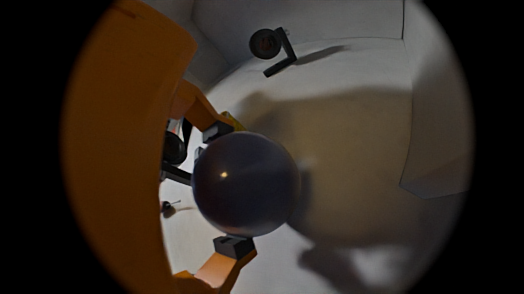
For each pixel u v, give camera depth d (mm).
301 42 254
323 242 52
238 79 317
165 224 145
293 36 249
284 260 55
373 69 95
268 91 180
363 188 57
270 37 155
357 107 87
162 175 91
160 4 128
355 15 111
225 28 338
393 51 87
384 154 58
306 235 60
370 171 59
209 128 67
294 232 64
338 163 75
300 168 89
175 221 134
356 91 95
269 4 182
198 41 442
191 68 493
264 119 145
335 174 73
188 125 111
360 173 63
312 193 74
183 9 233
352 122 84
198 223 109
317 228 59
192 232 105
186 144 106
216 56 549
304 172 86
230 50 474
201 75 547
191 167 186
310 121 108
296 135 108
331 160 79
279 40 161
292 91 148
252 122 155
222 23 315
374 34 118
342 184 66
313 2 134
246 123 161
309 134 101
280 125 126
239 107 201
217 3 223
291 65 197
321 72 140
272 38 157
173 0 151
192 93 51
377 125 70
